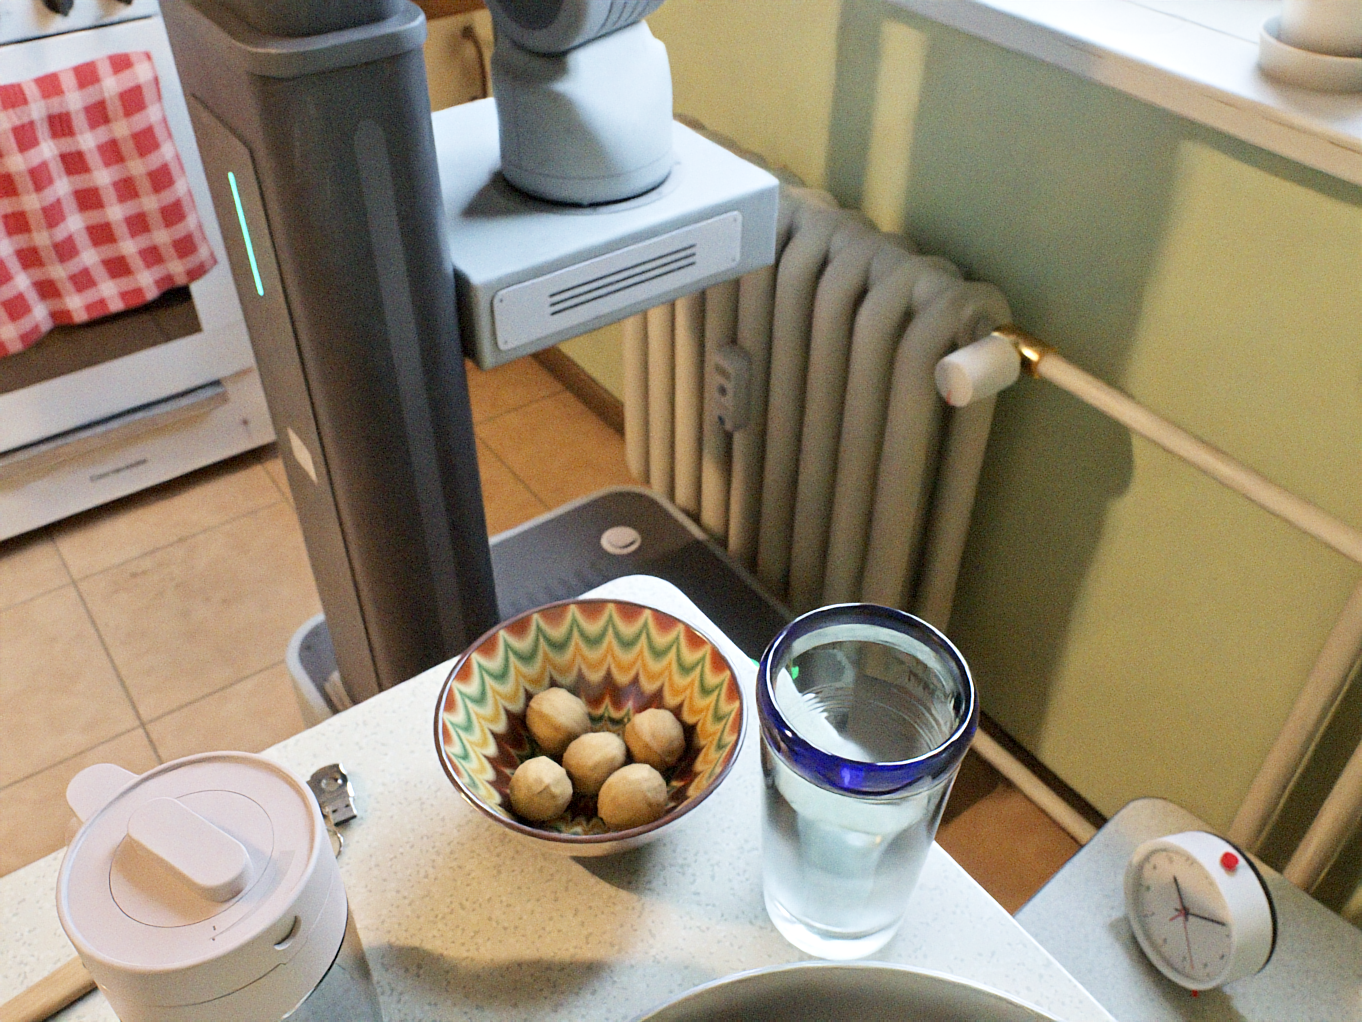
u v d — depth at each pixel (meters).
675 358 1.527
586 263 0.912
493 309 0.883
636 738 0.591
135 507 1.930
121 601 1.769
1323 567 1.048
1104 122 1.057
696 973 0.539
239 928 0.396
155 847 0.409
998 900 1.401
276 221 0.783
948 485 1.294
